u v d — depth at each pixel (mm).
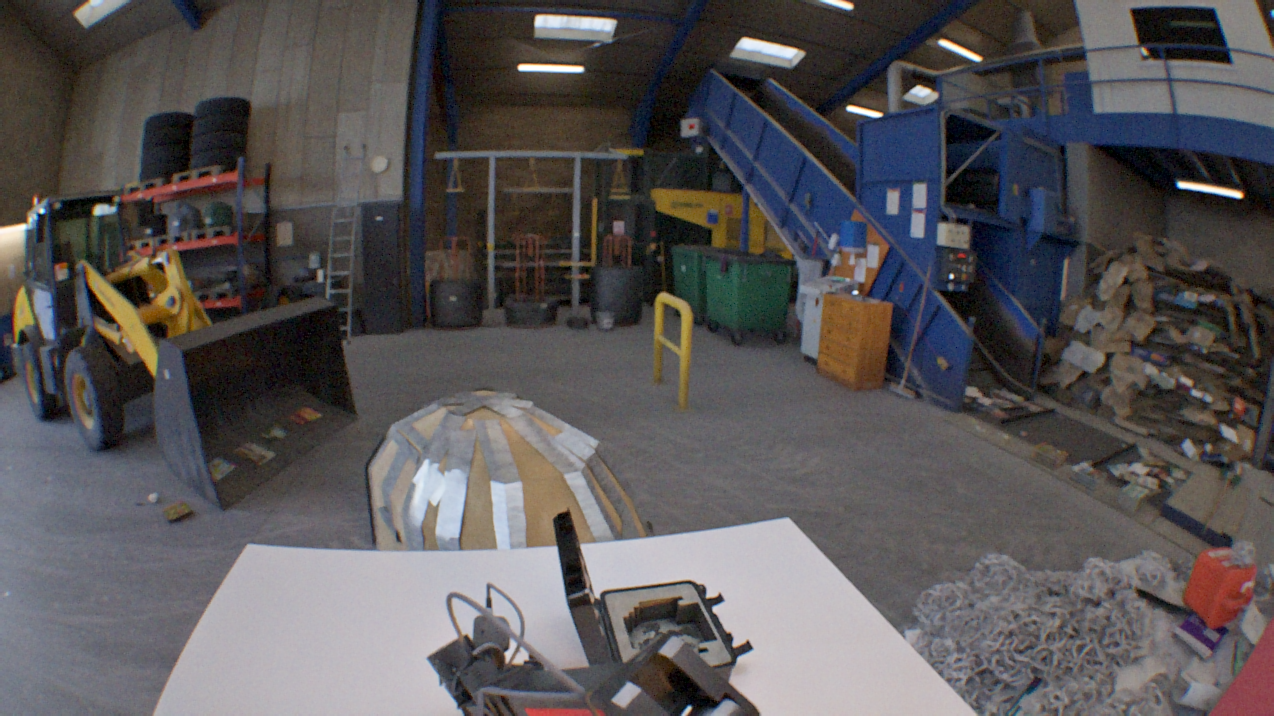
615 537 1568
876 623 823
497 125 12610
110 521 1878
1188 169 4298
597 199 10467
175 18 5232
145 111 5692
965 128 5147
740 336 7416
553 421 1816
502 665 541
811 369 6221
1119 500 2459
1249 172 2650
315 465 3195
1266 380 2506
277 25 6200
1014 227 5003
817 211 7129
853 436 4101
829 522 2809
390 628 778
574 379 5582
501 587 941
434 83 10183
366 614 801
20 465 1810
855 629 814
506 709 424
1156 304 4146
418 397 4787
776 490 3221
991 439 3895
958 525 2641
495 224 13227
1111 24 3686
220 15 5728
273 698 541
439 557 1017
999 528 2540
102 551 1591
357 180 7345
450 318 7916
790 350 7226
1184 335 3686
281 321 3211
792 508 2988
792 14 8868
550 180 13300
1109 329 4358
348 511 2685
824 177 6865
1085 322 4738
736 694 344
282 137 6795
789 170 7795
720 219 10873
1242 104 1790
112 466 2492
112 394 2644
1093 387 4489
